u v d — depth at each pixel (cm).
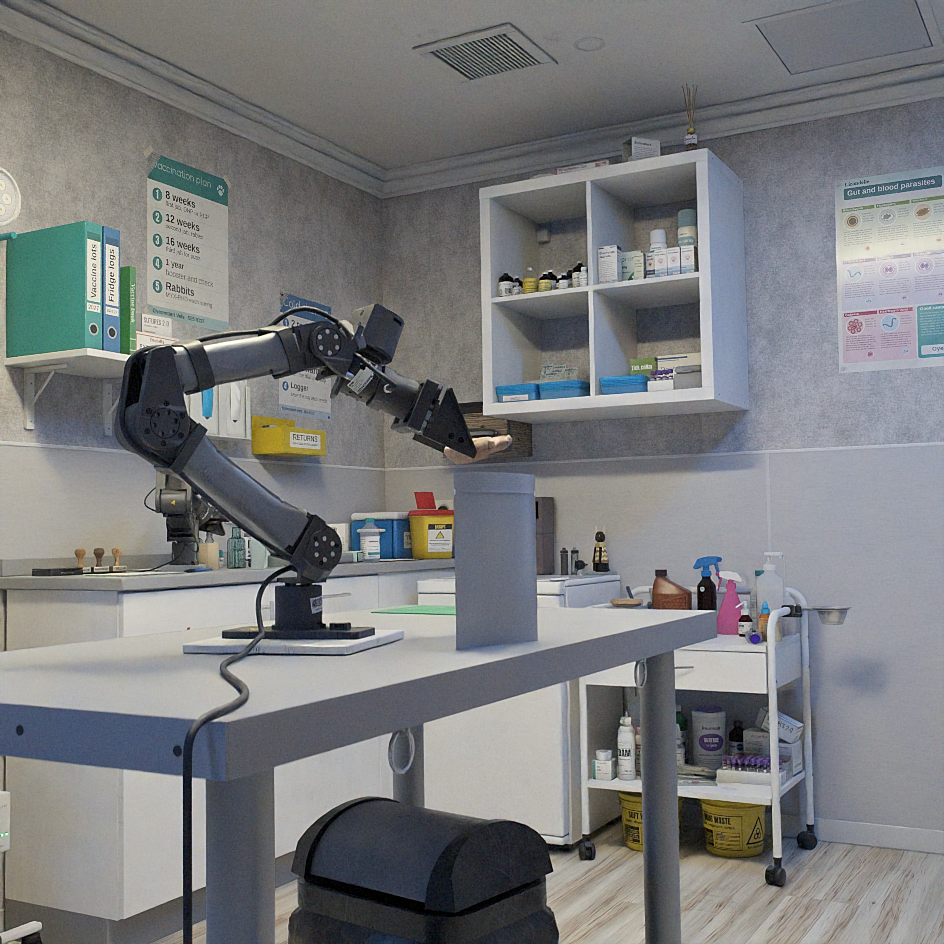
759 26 324.3
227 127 375.9
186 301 357.2
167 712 95.4
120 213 334.7
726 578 365.0
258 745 93.3
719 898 310.6
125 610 273.7
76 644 157.7
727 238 368.4
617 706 391.4
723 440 386.7
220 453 142.7
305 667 126.1
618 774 351.9
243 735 91.8
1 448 294.9
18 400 300.7
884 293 363.3
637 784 344.3
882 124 365.8
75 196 320.2
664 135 398.5
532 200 393.2
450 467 436.2
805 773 358.8
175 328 352.6
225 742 90.0
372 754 361.7
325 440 395.3
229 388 362.8
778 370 378.7
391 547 412.5
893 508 359.3
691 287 368.3
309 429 387.6
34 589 286.2
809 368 373.9
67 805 279.4
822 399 371.5
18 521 298.6
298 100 374.6
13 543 297.0
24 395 302.3
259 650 139.7
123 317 303.1
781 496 376.2
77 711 97.8
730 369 365.5
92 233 287.1
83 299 284.5
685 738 372.4
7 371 298.0
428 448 442.1
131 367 141.6
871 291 365.2
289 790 325.0
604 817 377.8
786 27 325.3
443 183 442.1
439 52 337.7
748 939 279.3
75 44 318.7
